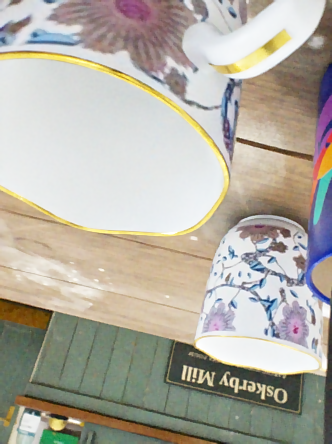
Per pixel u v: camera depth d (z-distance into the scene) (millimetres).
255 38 89
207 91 113
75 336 1969
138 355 1962
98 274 526
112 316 689
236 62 95
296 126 240
